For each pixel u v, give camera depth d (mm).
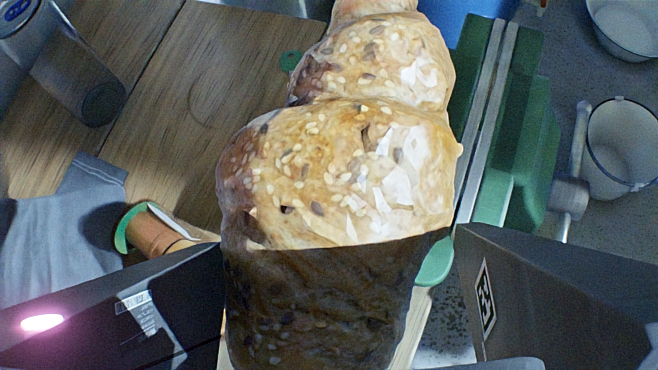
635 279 55
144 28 509
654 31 1375
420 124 117
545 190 305
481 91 284
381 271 116
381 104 118
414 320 364
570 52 1394
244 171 119
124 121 467
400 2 142
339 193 112
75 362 59
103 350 67
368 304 116
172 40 496
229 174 123
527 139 270
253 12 493
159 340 88
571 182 323
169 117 461
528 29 296
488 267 100
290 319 116
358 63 126
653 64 1341
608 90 1332
